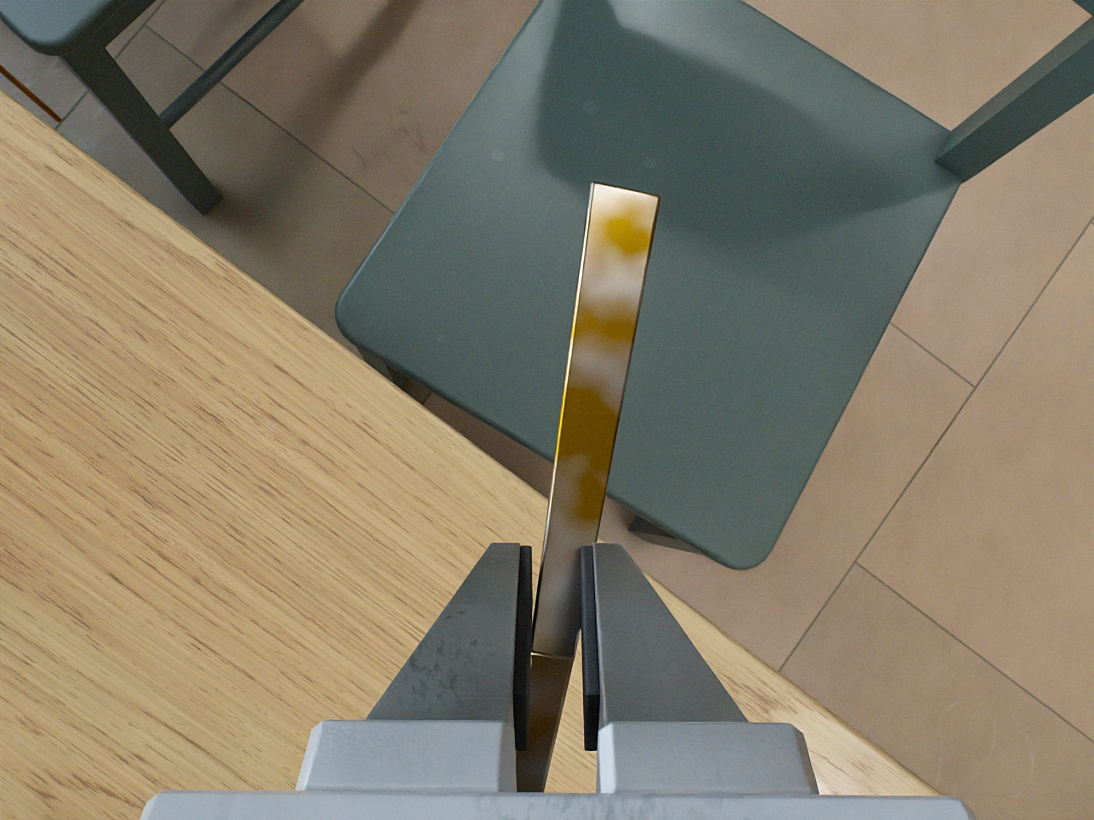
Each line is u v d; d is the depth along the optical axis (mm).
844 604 1243
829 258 798
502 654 130
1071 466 1282
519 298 774
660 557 1227
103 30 813
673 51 798
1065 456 1282
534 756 158
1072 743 1257
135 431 446
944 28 1308
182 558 444
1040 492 1276
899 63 1299
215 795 94
